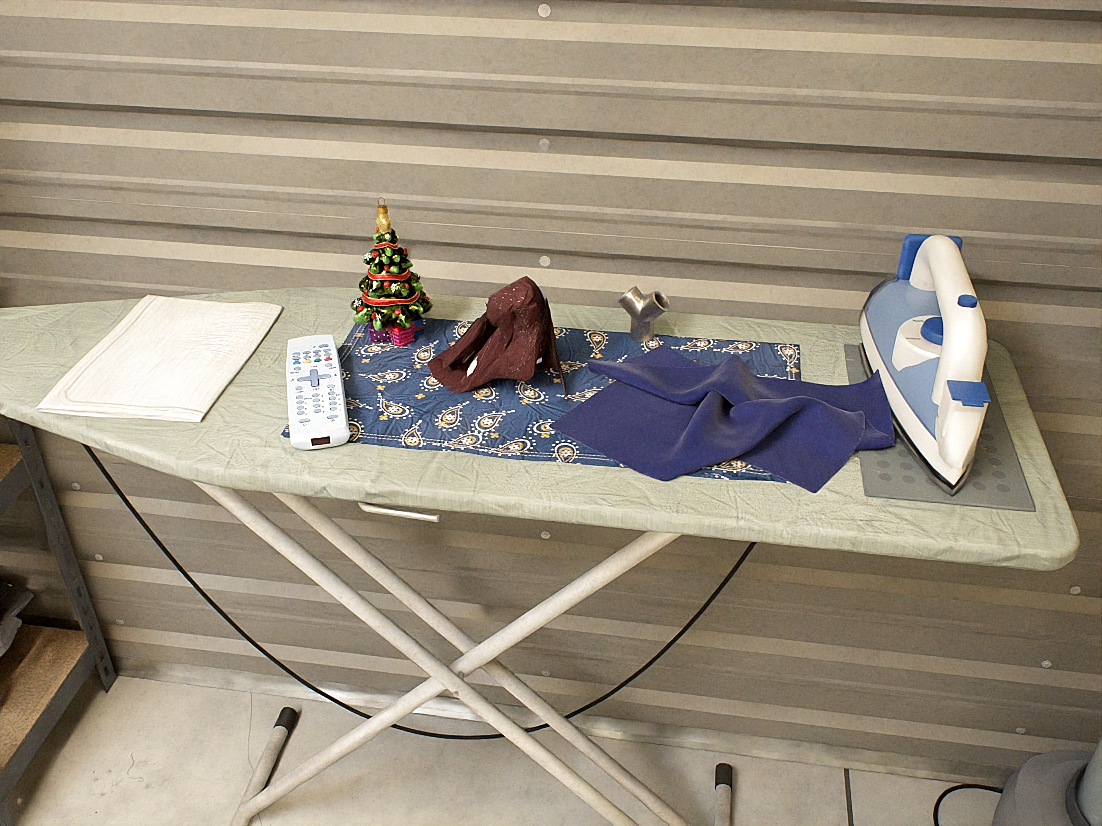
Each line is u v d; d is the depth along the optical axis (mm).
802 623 1592
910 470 991
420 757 1758
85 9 1235
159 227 1397
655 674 1705
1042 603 1508
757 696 1696
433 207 1296
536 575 1622
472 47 1180
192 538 1692
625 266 1324
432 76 1203
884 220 1219
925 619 1549
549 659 1724
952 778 1720
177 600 1783
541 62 1177
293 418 1027
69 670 1756
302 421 1021
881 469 992
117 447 1039
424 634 1734
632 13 1151
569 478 987
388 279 1140
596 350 1173
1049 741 1674
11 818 1663
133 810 1675
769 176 1220
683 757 1759
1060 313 1262
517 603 1690
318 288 1297
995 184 1190
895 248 1236
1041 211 1185
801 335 1204
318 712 1835
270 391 1108
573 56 1168
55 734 1796
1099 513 1422
